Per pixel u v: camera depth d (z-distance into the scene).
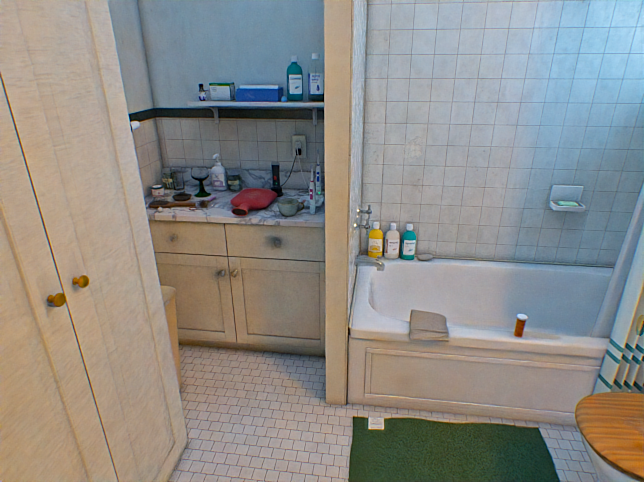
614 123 2.085
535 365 1.820
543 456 1.768
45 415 1.030
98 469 1.241
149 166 2.360
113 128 1.231
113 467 1.314
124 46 2.082
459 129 2.195
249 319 2.287
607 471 1.318
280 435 1.888
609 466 1.304
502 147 2.201
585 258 2.377
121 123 1.265
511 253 2.424
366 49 2.104
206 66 2.249
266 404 2.054
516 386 1.883
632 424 1.383
